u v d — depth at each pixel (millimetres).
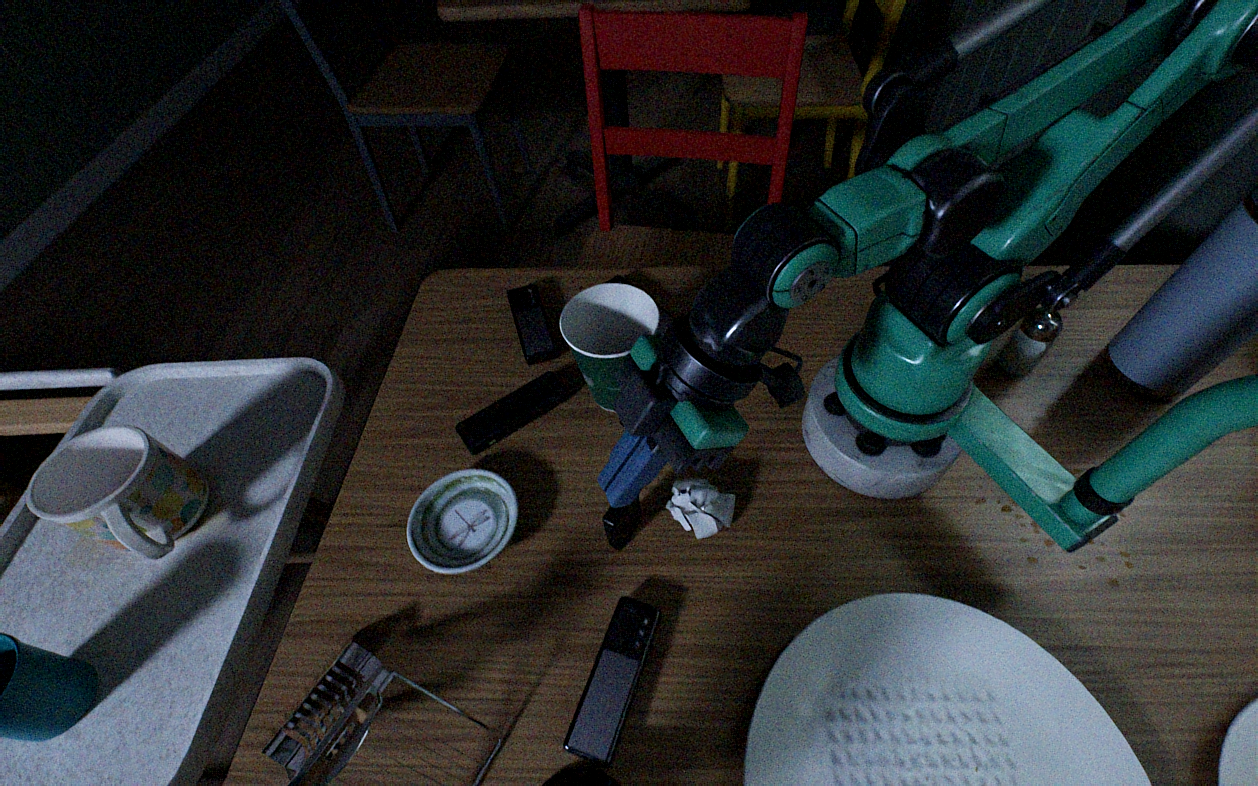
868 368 456
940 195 285
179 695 441
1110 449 550
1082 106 1187
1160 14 312
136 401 615
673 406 309
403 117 1620
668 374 304
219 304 1759
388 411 596
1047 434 562
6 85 1828
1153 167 1007
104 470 509
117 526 442
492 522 510
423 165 2134
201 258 1894
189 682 446
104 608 482
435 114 1588
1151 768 397
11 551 514
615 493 358
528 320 646
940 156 291
